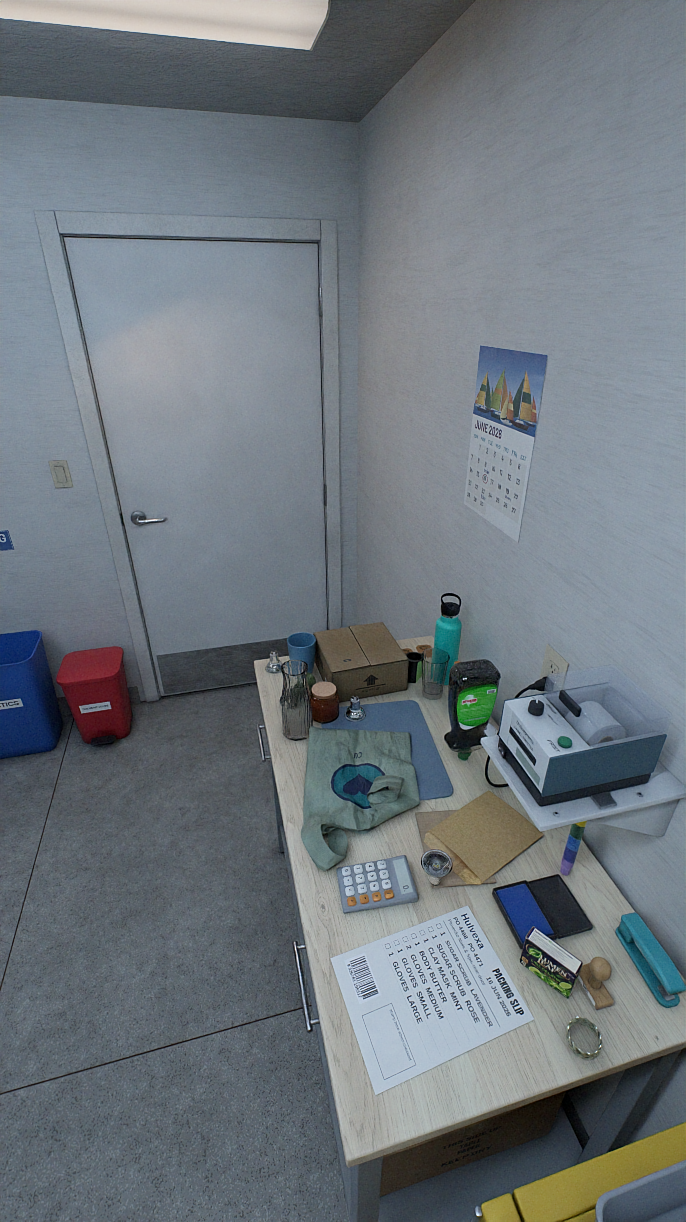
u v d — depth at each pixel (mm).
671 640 883
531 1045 835
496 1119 1142
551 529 1162
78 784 2417
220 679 2979
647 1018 867
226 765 2516
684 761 888
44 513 2357
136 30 1190
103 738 2609
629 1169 672
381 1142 739
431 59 1415
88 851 2122
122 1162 1354
